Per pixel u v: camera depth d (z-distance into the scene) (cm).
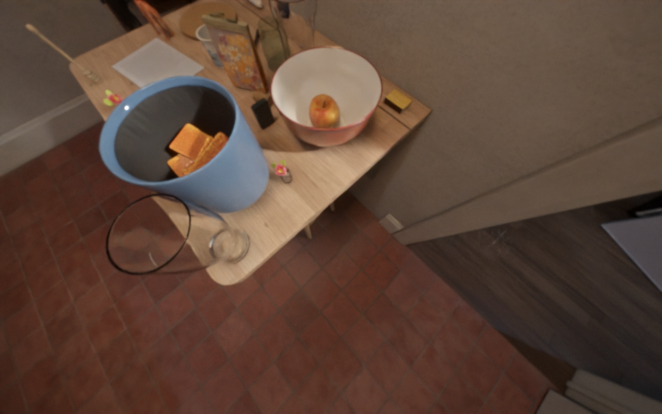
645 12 18.5
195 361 87.8
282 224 32.8
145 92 22.0
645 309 93.9
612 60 21.5
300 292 97.4
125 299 96.6
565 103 26.4
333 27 46.3
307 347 89.5
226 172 20.9
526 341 89.7
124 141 21.5
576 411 72.9
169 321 93.4
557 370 86.0
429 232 74.1
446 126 41.5
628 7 19.0
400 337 90.6
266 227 32.7
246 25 30.9
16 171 121.9
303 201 34.2
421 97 41.4
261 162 27.6
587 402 76.6
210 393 83.9
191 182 18.8
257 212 33.6
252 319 93.4
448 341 89.9
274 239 32.0
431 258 102.5
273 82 30.6
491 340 90.0
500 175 39.8
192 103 25.3
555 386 84.1
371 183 86.4
